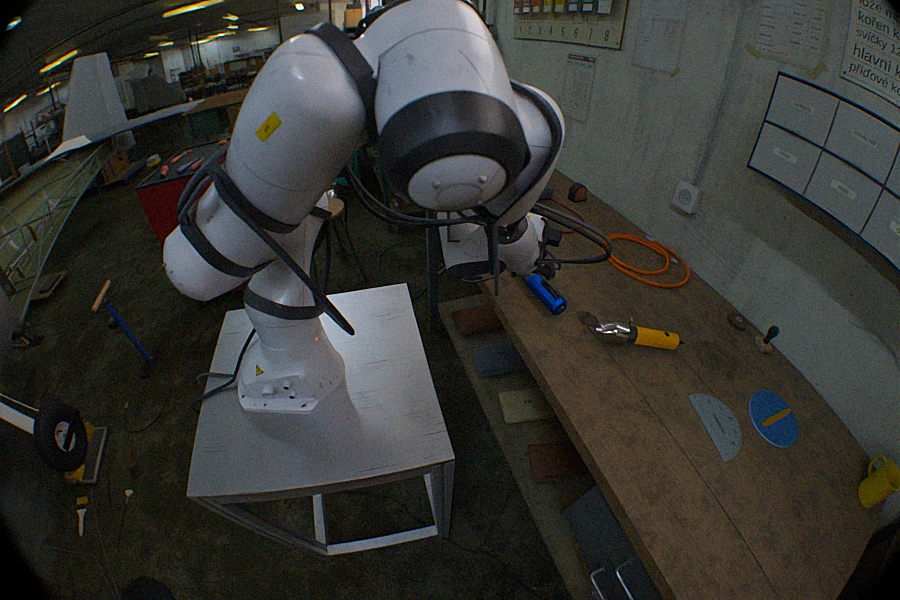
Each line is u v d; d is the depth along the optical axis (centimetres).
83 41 389.9
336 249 245.7
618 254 100.2
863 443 43.0
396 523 112.5
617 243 105.4
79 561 62.8
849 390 49.2
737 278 81.8
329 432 53.1
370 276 229.4
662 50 85.1
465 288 222.9
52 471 88.9
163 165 159.0
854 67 33.9
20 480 73.1
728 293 85.6
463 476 129.0
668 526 40.8
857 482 36.3
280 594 85.1
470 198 22.2
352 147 26.0
